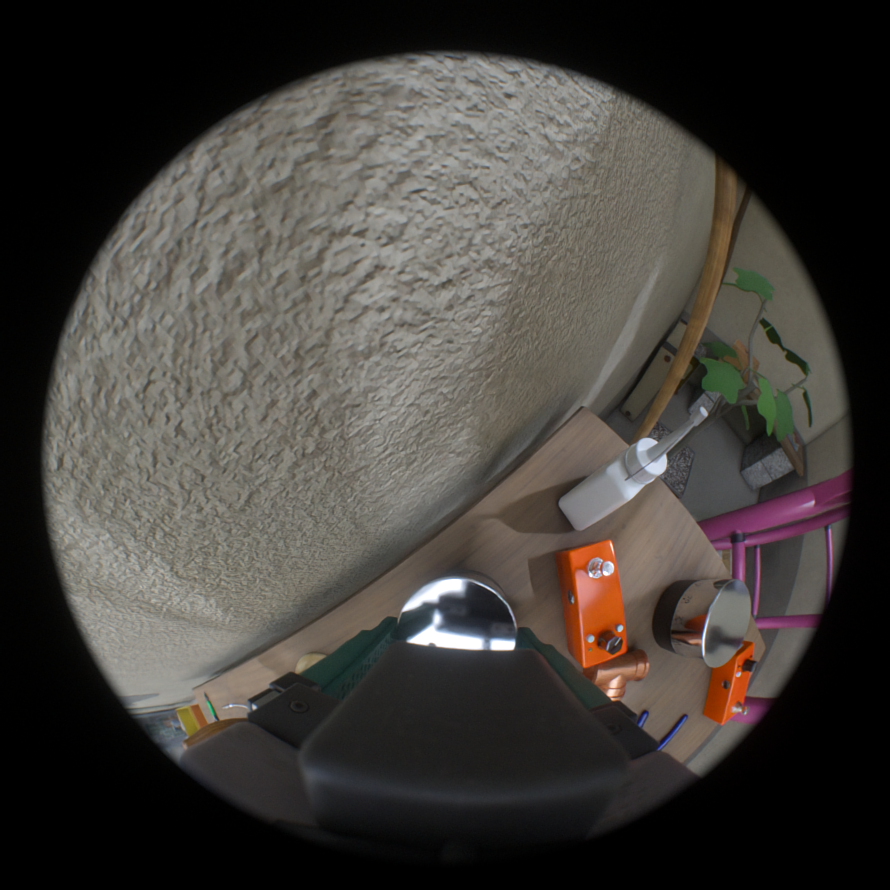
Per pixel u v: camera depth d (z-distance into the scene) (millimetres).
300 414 63
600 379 297
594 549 134
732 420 816
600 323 153
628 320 197
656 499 166
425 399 97
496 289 73
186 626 72
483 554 181
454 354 87
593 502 132
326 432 75
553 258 73
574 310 115
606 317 152
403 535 213
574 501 152
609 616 112
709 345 332
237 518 68
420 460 132
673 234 103
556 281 86
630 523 164
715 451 831
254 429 54
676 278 228
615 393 579
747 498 648
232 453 52
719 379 244
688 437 495
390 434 99
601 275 101
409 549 269
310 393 60
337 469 92
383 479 121
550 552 171
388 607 173
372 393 77
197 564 61
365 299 50
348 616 173
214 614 90
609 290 121
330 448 81
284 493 79
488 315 81
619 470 106
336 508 111
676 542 144
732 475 740
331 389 64
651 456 87
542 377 156
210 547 63
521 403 166
